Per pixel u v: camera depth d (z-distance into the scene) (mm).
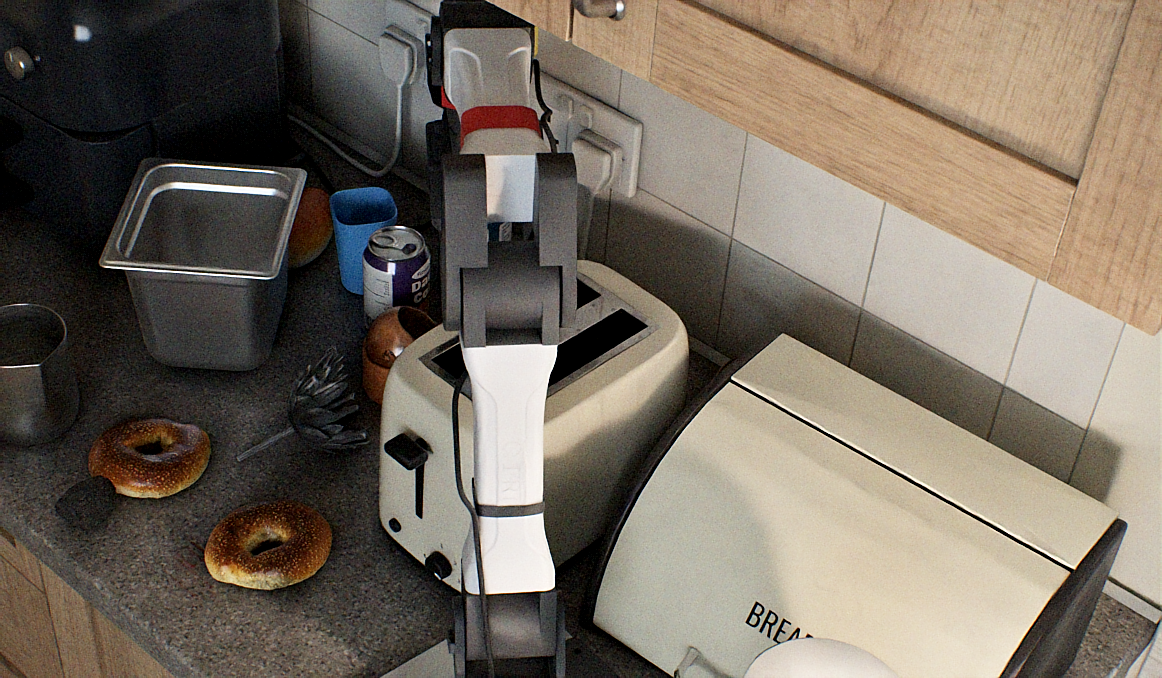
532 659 1277
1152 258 932
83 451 1539
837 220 1505
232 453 1550
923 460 1346
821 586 1293
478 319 1147
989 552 1281
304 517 1452
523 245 1161
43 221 1754
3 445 1538
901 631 1262
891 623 1266
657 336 1425
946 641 1248
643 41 1115
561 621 1249
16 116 1678
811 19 1023
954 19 954
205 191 1652
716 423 1377
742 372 1413
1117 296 959
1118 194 927
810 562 1301
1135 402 1391
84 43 1574
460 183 1122
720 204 1595
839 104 1029
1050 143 951
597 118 1636
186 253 1697
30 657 1798
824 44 1025
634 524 1365
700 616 1336
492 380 1167
